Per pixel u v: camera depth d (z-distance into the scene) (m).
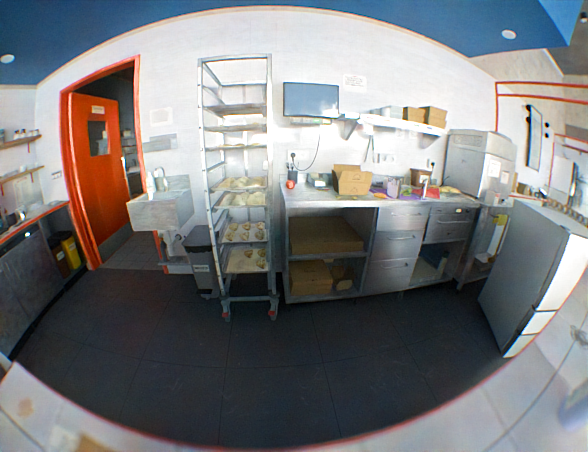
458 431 0.116
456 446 0.098
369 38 1.258
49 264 1.216
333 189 1.443
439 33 1.062
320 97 1.290
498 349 0.907
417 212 1.258
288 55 1.308
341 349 1.215
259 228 1.477
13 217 0.848
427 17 0.897
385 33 1.232
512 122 1.551
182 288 1.767
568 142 1.212
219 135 1.517
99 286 1.641
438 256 1.788
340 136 1.597
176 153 1.533
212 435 0.684
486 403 0.132
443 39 1.134
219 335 1.318
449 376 0.877
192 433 0.673
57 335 0.948
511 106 1.461
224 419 0.780
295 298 1.491
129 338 1.170
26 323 0.744
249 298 1.431
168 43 1.148
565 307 0.186
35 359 0.626
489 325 1.143
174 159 1.550
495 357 0.860
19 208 0.997
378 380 0.975
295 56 1.315
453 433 0.117
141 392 0.821
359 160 1.687
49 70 0.824
